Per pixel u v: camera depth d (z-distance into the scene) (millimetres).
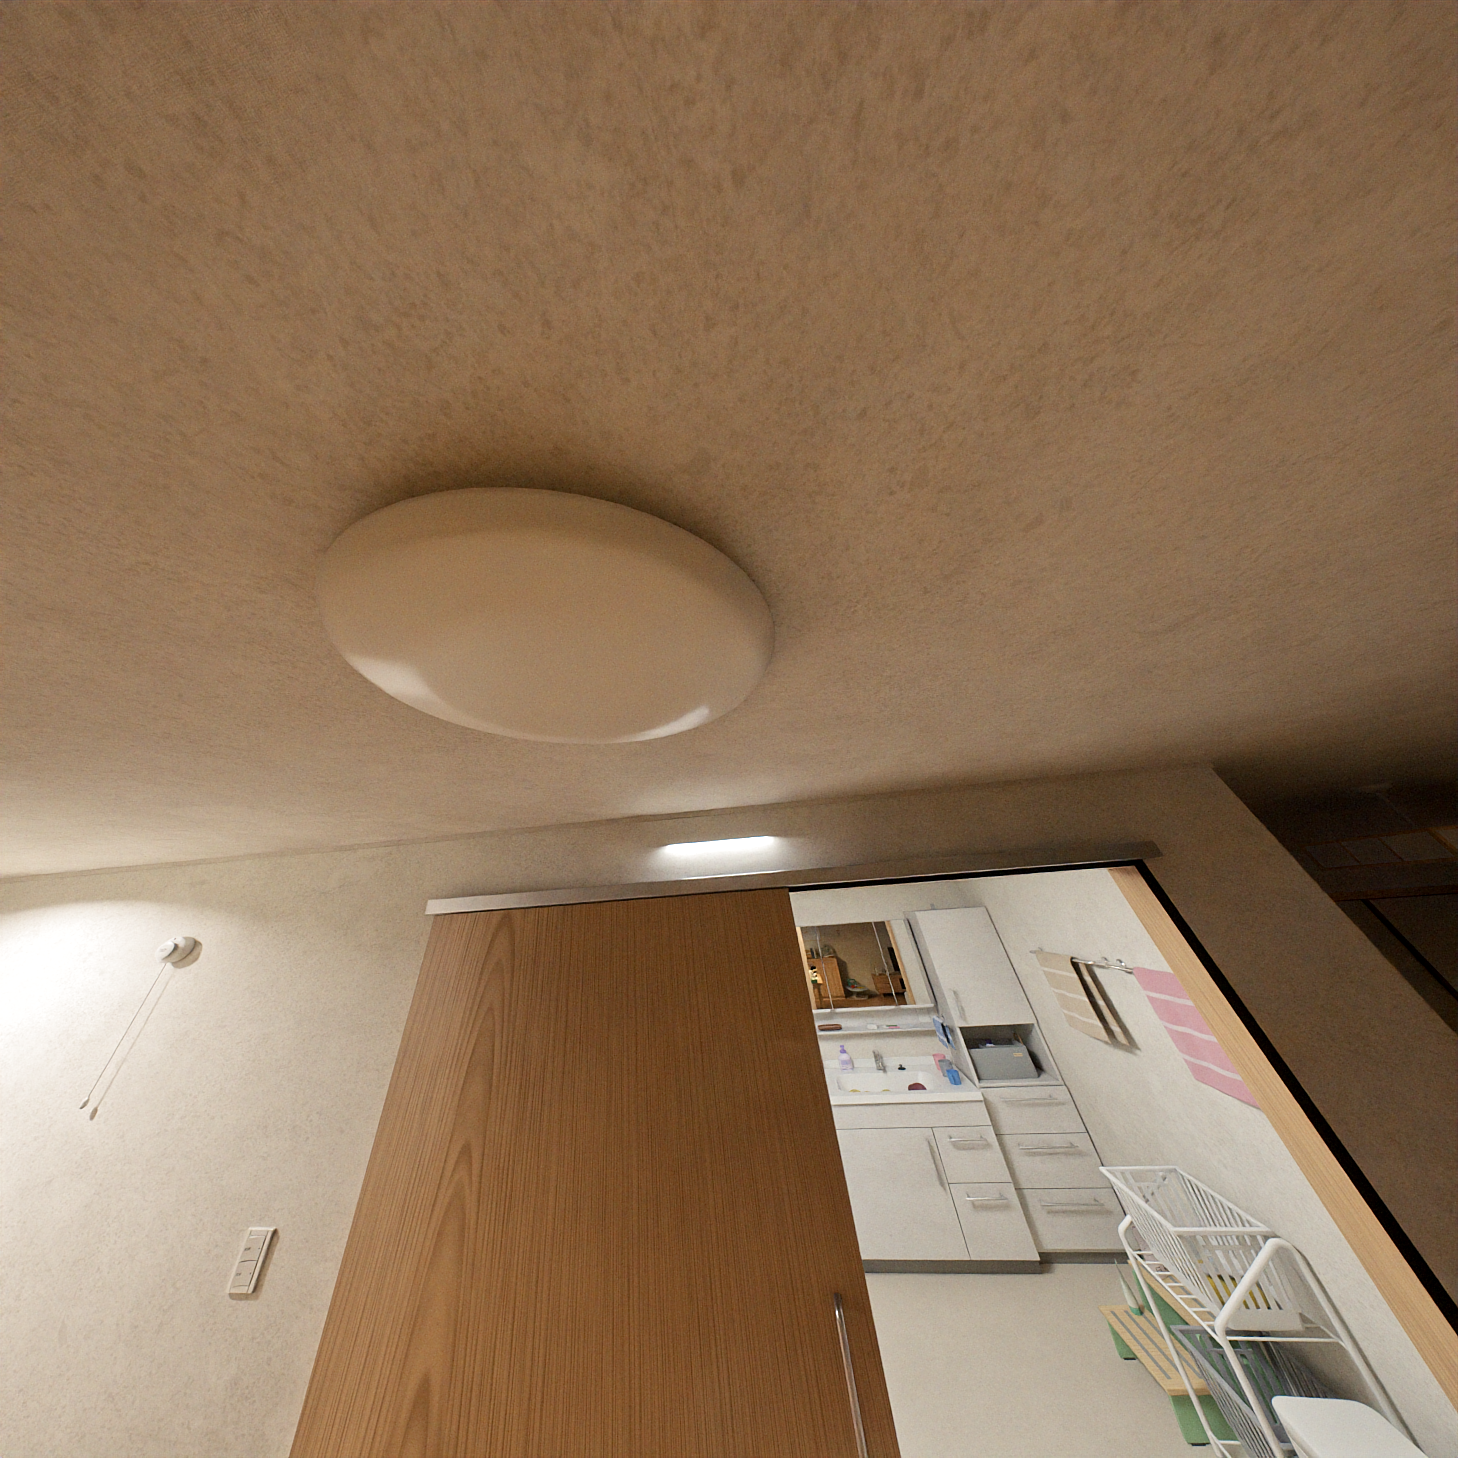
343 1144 1122
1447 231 257
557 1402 813
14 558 396
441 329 267
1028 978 2517
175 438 313
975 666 702
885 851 1351
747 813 1494
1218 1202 1449
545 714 555
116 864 1695
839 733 933
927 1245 2033
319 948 1437
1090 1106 2160
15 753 757
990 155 219
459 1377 847
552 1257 922
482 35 181
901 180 224
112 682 583
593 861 1474
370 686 636
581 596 376
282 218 222
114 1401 922
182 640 515
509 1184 999
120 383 281
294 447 324
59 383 279
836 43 188
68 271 234
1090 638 647
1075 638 645
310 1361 915
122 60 180
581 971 1240
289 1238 1032
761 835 1441
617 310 264
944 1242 2031
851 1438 746
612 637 419
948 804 1409
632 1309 865
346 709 693
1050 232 246
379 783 1030
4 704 614
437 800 1190
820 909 3361
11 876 1775
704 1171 964
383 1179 1037
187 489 348
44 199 212
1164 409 342
